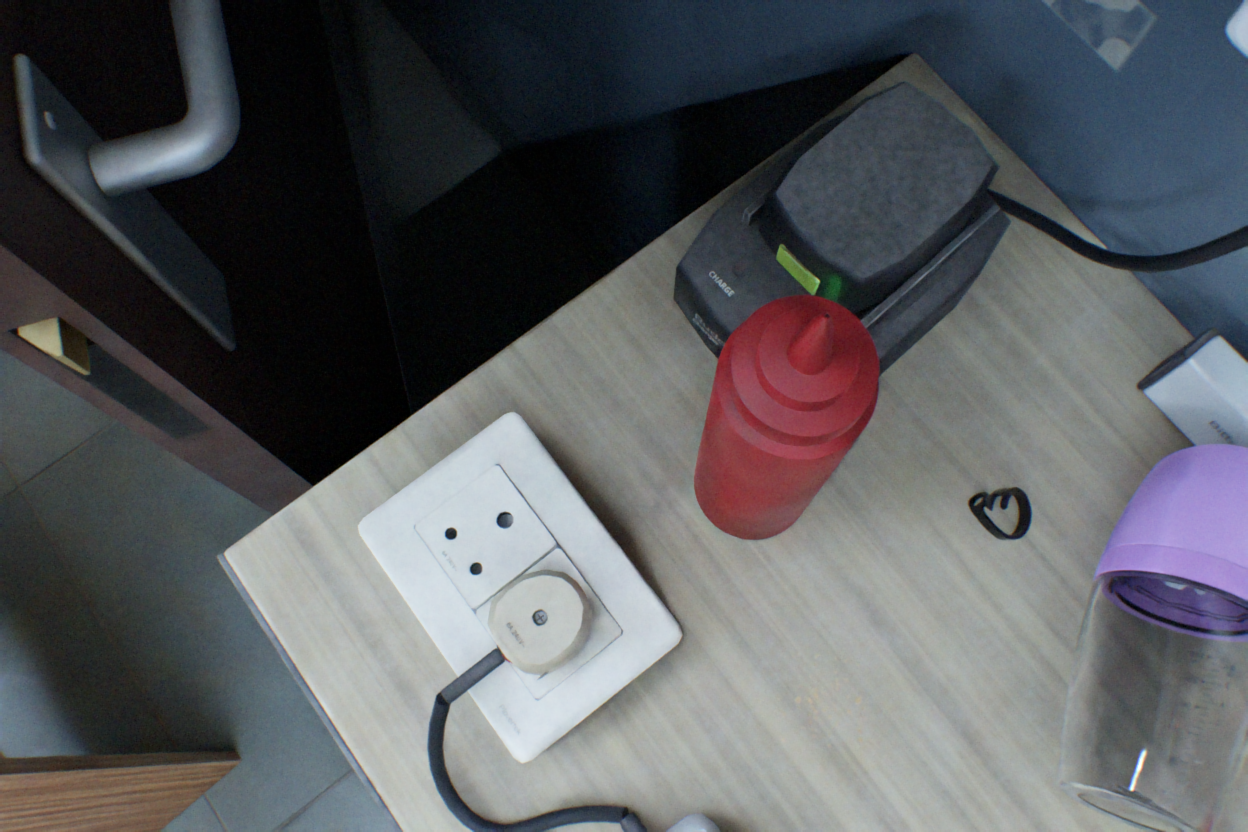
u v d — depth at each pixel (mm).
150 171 388
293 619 496
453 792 460
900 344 477
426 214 1495
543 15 1032
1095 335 523
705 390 521
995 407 515
